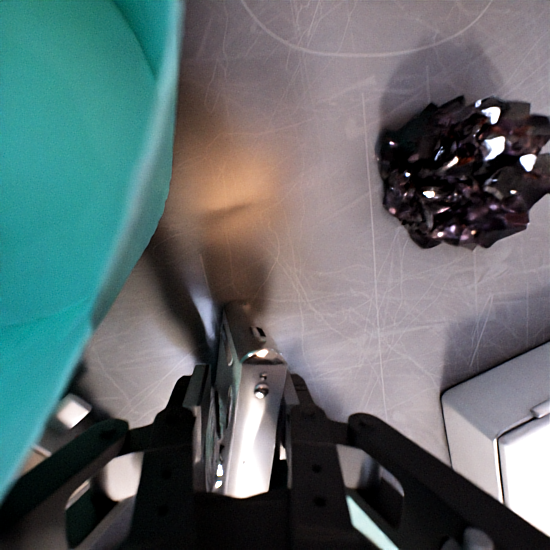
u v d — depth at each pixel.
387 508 0.091
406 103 0.160
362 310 0.183
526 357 0.215
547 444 0.172
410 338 0.196
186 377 0.136
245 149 0.147
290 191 0.157
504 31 0.163
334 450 0.080
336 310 0.179
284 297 0.170
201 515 0.067
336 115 0.153
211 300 0.161
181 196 0.146
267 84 0.143
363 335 0.187
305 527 0.059
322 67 0.147
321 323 0.179
